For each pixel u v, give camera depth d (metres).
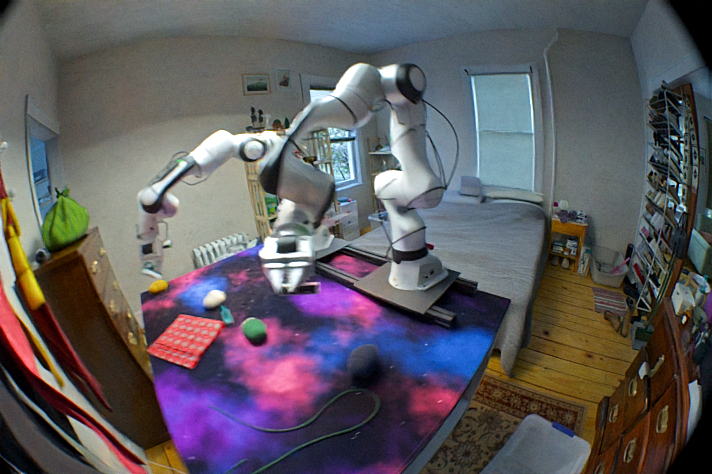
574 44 1.335
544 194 2.359
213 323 0.792
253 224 2.731
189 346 0.683
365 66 0.546
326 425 0.450
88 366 0.631
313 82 2.838
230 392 0.539
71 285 0.595
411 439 0.390
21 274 0.203
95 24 0.737
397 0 1.642
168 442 0.903
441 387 0.502
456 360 0.570
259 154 0.890
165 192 0.724
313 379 0.582
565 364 1.071
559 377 1.007
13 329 0.128
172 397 0.498
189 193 2.166
